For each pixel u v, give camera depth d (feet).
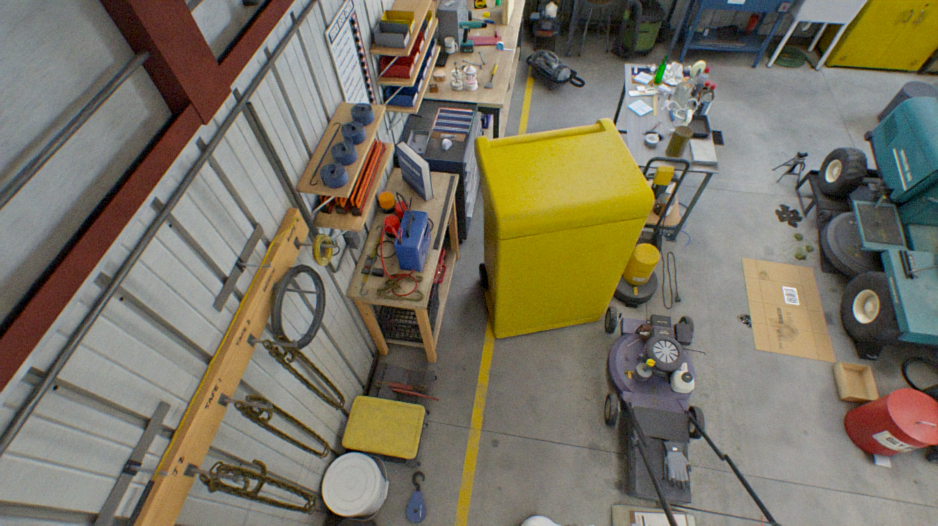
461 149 9.858
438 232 8.846
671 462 8.394
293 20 5.456
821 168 12.308
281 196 5.630
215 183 4.427
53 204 2.993
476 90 11.317
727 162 13.774
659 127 10.846
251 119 4.883
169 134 3.553
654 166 10.132
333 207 6.674
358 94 7.453
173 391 4.221
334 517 8.783
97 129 3.217
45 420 3.081
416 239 7.785
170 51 3.447
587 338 10.706
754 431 9.438
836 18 14.623
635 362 9.763
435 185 9.555
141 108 3.557
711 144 10.302
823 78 15.910
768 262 11.722
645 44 16.465
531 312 9.921
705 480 8.954
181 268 4.125
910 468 8.967
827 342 10.464
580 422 9.641
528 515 8.706
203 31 4.078
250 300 5.068
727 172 13.544
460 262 12.017
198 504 4.789
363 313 8.860
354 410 8.678
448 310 11.229
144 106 3.585
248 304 5.040
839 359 10.244
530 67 16.775
